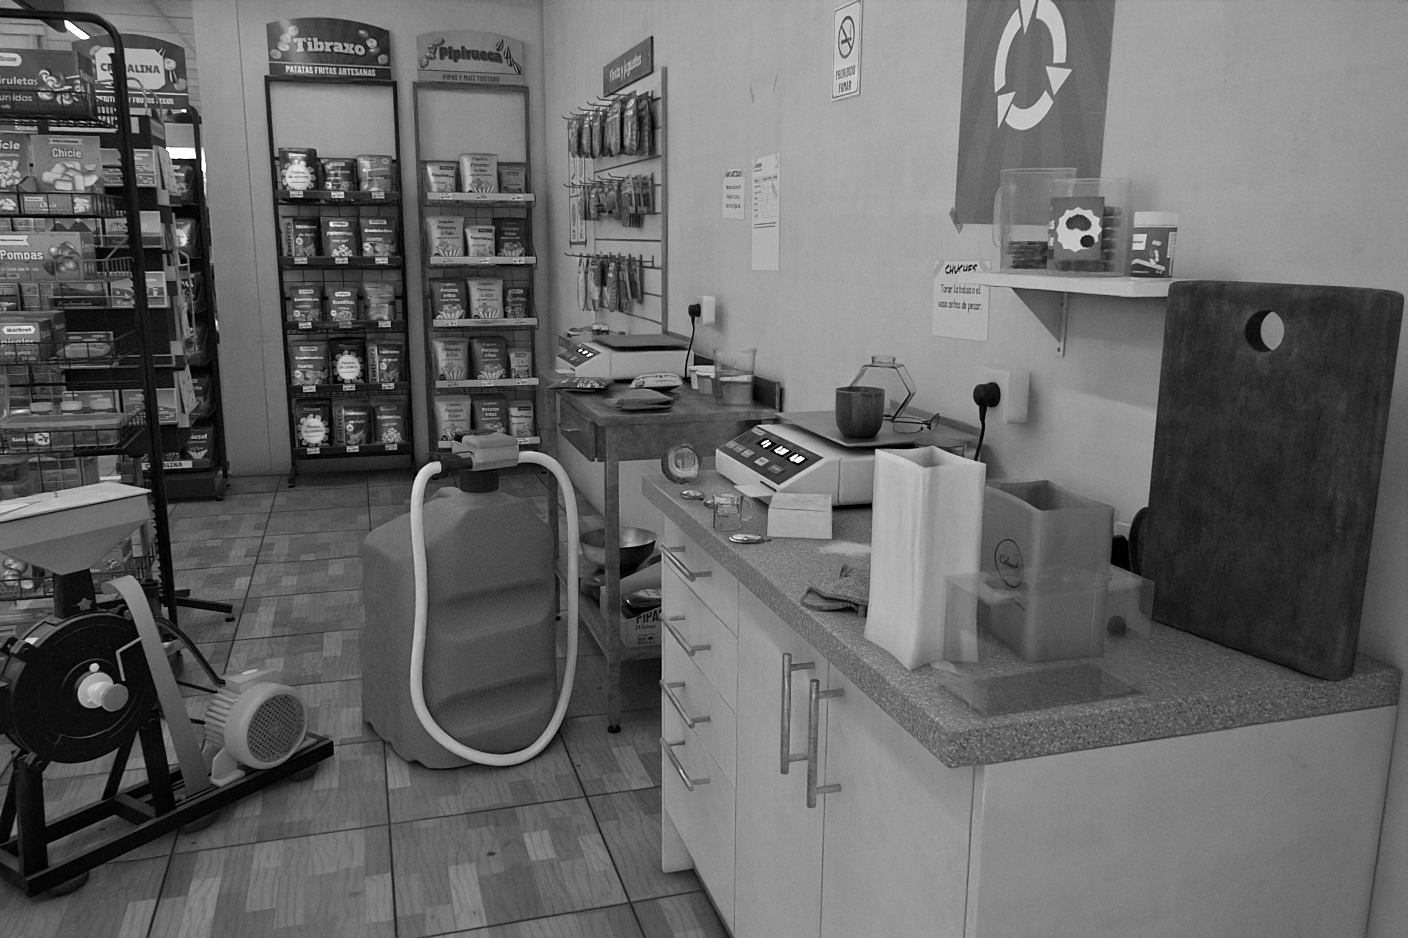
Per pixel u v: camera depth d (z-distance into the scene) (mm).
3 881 2303
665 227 3934
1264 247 1365
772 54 2888
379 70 5885
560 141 5813
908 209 2230
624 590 3291
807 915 1553
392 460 6350
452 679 2743
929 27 2111
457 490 2897
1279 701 1167
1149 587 1351
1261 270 1371
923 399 2213
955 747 1059
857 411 1898
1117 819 1134
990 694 1138
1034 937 1133
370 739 2958
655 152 3966
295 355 5851
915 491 1181
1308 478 1164
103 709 2274
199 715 3099
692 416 2876
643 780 2744
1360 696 1199
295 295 5833
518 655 2837
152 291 3437
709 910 2217
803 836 1551
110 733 2292
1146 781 1136
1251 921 1218
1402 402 1196
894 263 2300
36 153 2892
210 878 2318
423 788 2699
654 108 3947
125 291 3415
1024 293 1731
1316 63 1277
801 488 1858
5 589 2944
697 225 3594
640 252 4251
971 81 1978
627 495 4768
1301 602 1184
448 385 5997
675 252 3856
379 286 5987
